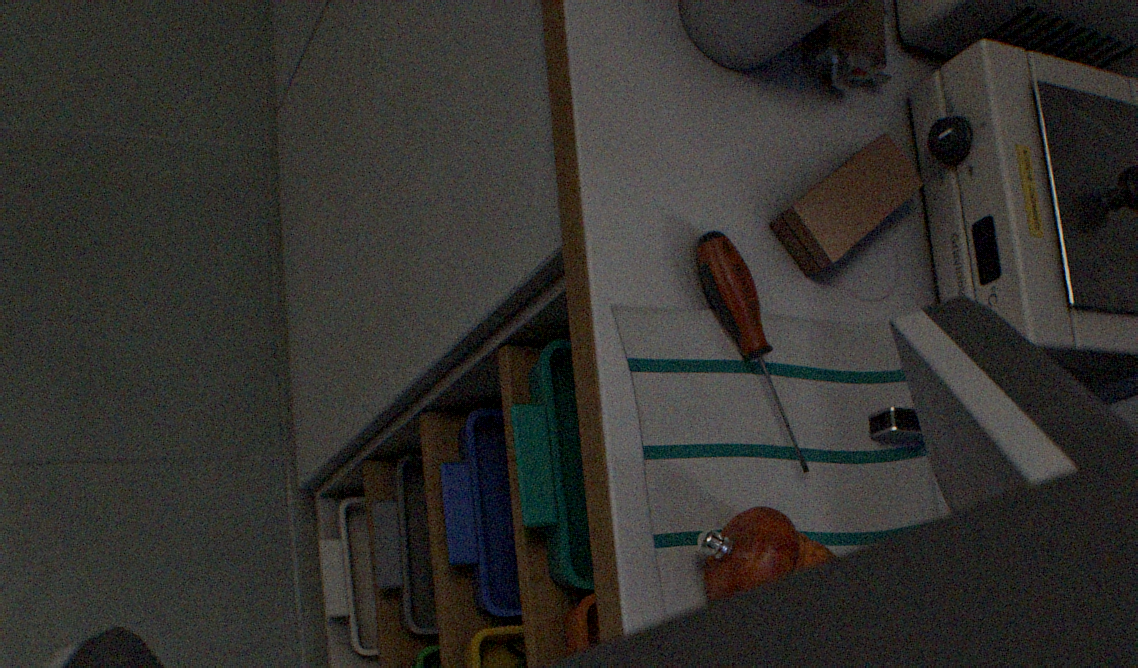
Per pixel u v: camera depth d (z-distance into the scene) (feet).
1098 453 0.249
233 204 4.716
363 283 3.562
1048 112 2.427
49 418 4.309
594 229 2.197
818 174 2.474
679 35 2.330
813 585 0.174
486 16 2.637
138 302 4.503
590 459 2.219
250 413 4.694
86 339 4.396
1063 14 2.480
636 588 2.178
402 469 3.805
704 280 2.266
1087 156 2.474
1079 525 0.164
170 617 4.480
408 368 3.234
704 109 2.344
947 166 2.508
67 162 4.396
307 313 4.181
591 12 2.233
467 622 3.376
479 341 2.919
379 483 3.911
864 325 2.494
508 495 3.457
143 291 4.515
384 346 3.411
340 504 4.325
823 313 2.446
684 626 0.177
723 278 2.243
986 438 0.280
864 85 2.562
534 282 2.551
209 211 4.666
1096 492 0.169
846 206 2.385
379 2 3.316
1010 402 0.286
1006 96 2.398
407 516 3.937
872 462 2.471
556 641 2.834
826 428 2.420
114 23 4.513
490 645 3.386
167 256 4.571
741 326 2.269
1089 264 2.441
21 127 4.314
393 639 3.892
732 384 2.316
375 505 3.757
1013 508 0.172
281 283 4.794
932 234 2.568
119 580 4.396
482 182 2.706
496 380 3.153
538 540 2.833
